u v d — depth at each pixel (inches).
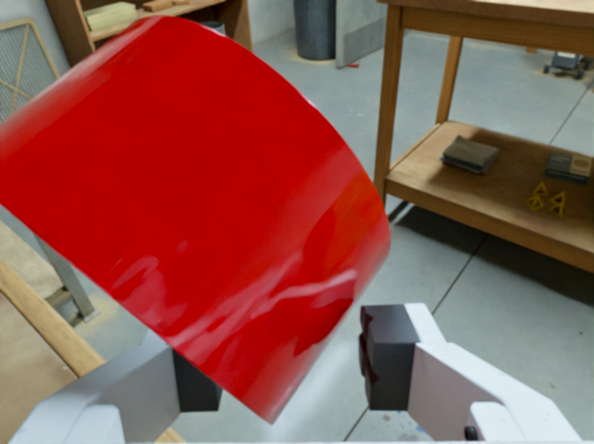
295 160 2.99
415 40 138.03
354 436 43.34
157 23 3.37
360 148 87.36
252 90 2.99
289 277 2.97
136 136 2.74
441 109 74.77
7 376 10.82
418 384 3.37
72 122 2.82
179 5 106.37
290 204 2.95
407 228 67.46
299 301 3.07
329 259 3.21
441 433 3.25
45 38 94.48
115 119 2.80
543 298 55.36
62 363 11.02
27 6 89.64
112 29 92.56
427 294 56.97
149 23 3.43
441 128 74.03
